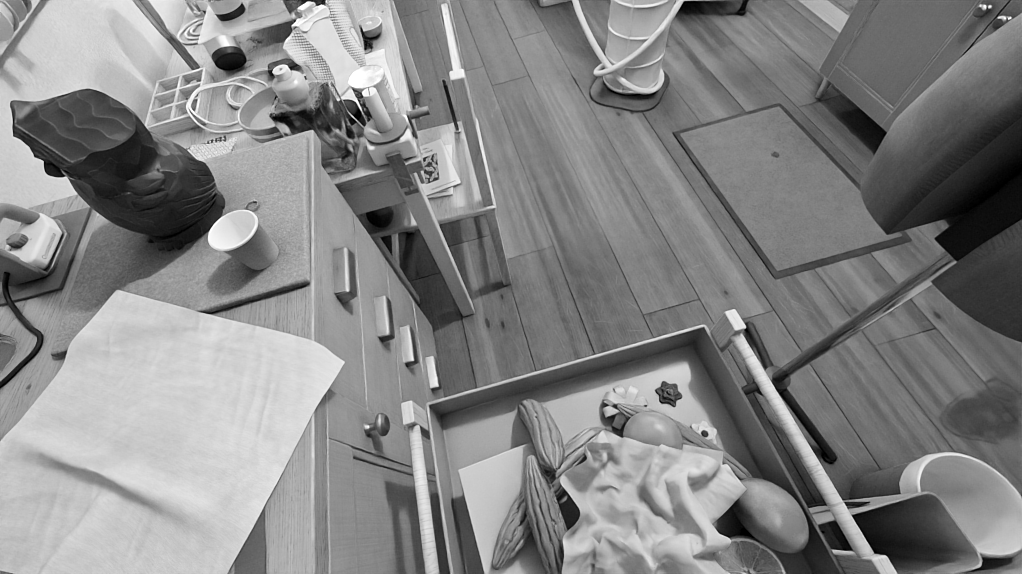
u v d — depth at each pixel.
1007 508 0.847
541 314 1.467
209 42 1.023
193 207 0.547
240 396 0.469
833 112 1.762
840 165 1.614
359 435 0.550
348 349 0.646
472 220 1.722
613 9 1.673
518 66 2.211
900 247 1.418
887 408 1.180
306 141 0.674
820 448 1.125
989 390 1.168
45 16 0.848
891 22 1.409
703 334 0.584
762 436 0.504
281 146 0.669
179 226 0.553
